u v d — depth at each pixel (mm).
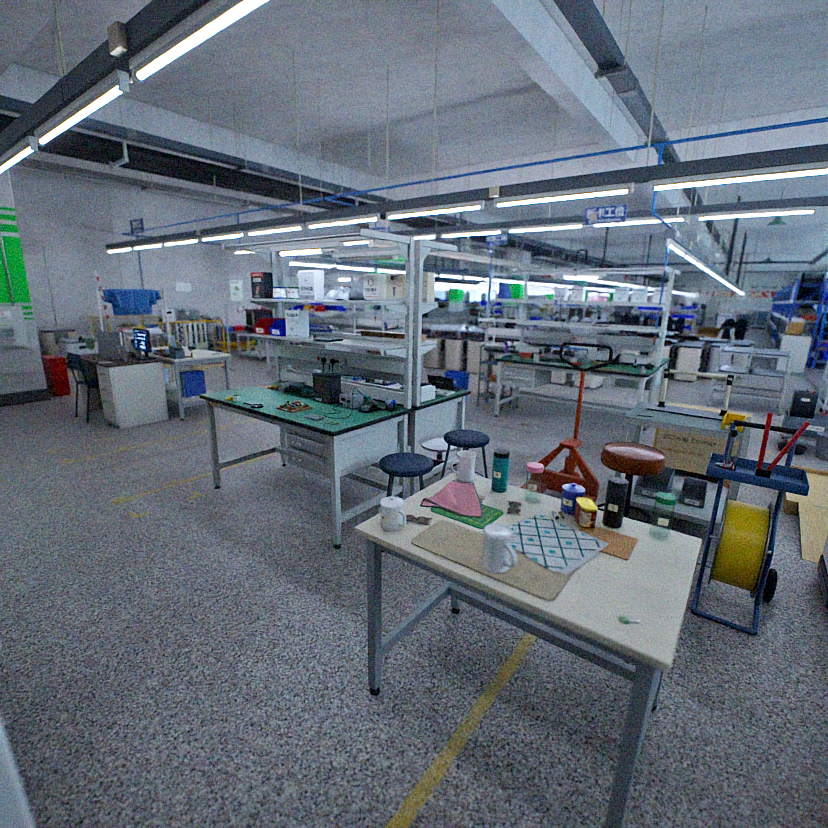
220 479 3609
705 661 1948
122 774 1438
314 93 6560
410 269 2858
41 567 2521
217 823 1310
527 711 1702
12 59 4424
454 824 1323
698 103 6569
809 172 2901
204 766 1474
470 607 2279
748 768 1489
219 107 7089
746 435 2723
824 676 1866
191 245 12102
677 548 1479
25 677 1792
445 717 1673
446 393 3588
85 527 2966
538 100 6650
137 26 1645
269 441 4788
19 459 4131
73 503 3298
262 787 1415
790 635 2103
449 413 3680
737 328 12200
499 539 1295
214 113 7330
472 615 2222
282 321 3576
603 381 8173
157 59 1671
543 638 1849
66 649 1944
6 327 5759
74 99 2149
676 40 4978
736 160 3090
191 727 1608
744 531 2073
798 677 1862
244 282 13538
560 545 1482
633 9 4463
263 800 1377
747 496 3633
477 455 4483
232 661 1909
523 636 2087
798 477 2189
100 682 1783
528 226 7209
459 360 9397
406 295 2913
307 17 4725
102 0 4435
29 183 9218
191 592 2347
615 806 1190
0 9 3614
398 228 11788
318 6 4537
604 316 14982
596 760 1518
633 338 5443
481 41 5127
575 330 11633
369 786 1426
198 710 1676
